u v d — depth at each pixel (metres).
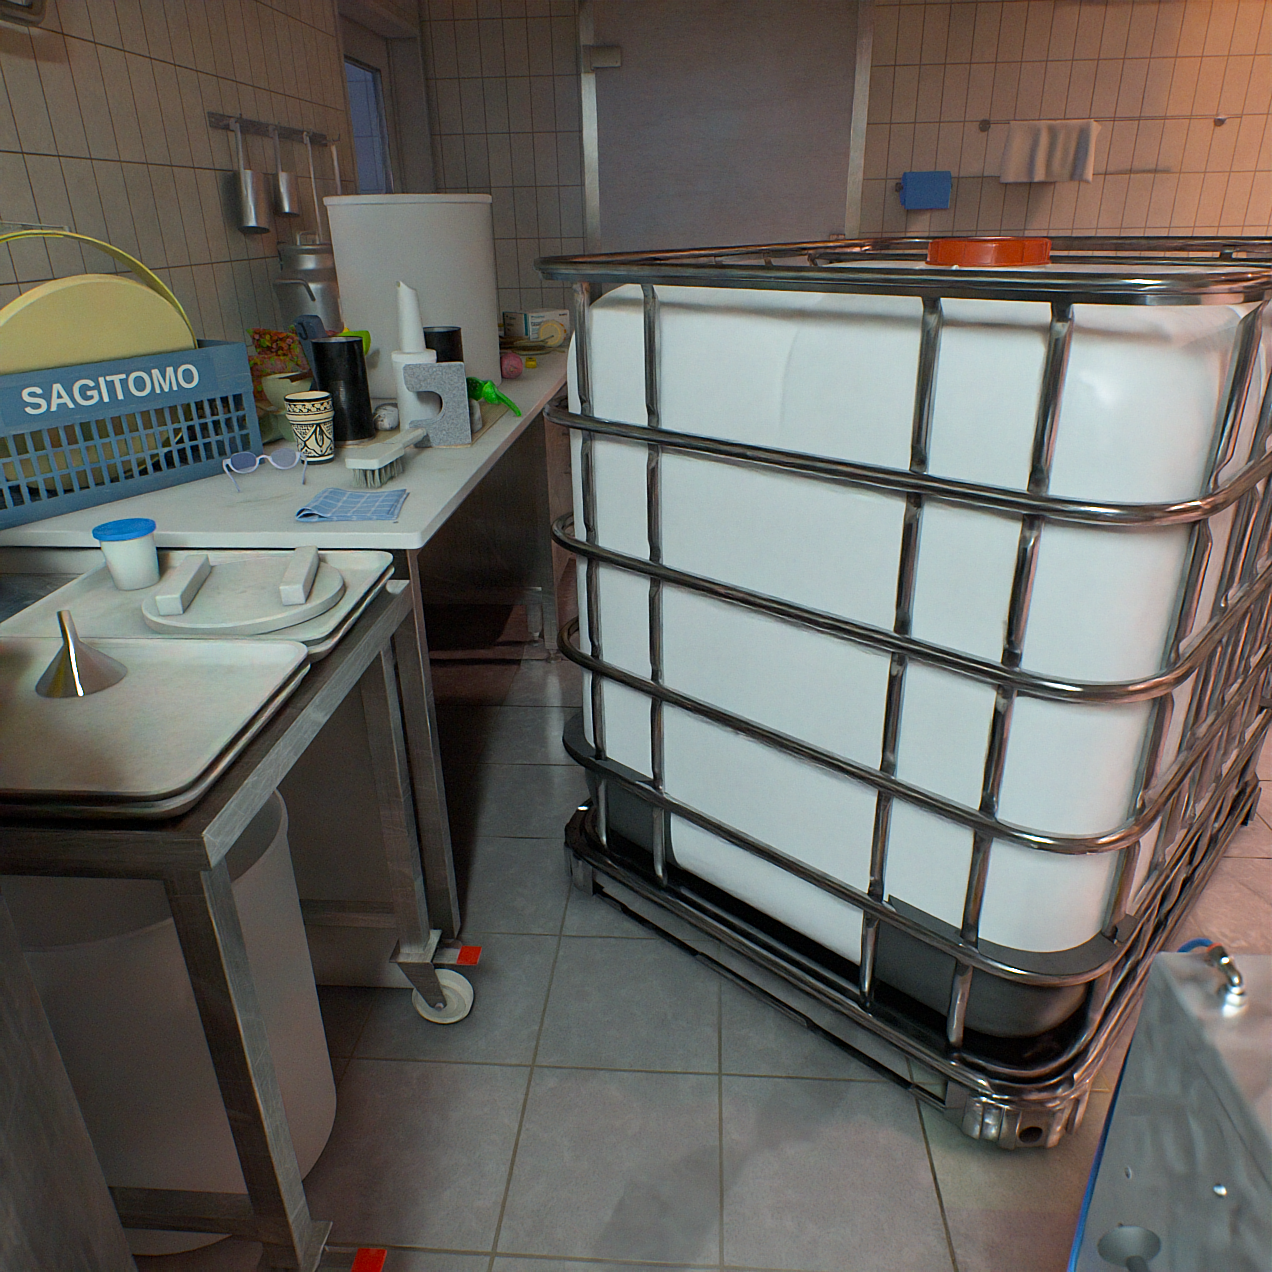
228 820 0.836
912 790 1.257
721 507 1.374
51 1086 0.550
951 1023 1.347
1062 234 4.853
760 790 1.498
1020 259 1.500
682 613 1.496
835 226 4.820
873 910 1.364
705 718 1.534
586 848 1.839
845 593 1.272
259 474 1.711
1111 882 1.276
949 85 4.624
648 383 1.366
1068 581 1.069
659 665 1.548
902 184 4.719
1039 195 4.789
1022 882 1.233
